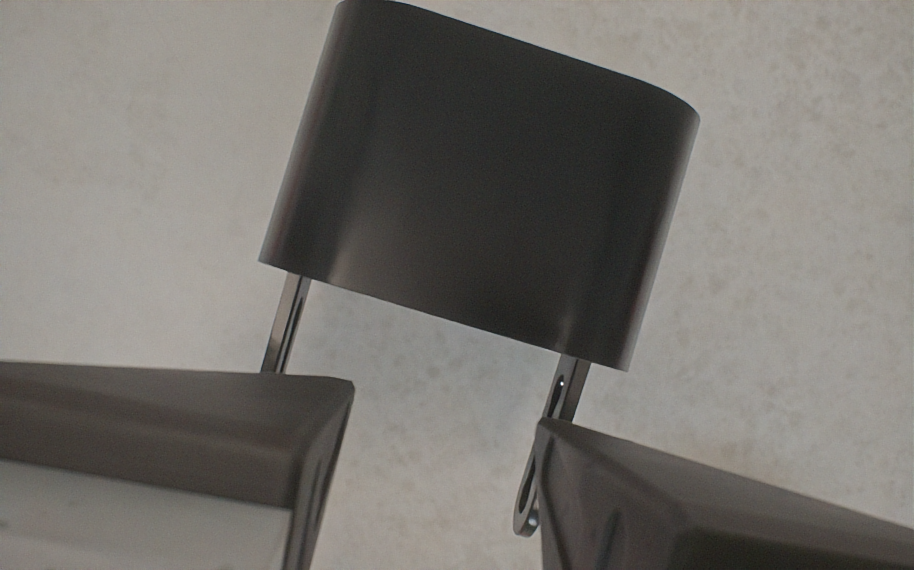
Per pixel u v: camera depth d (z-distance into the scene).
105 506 0.050
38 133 0.209
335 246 0.142
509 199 0.144
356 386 0.216
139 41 0.211
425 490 0.218
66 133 0.210
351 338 0.216
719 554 0.056
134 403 0.056
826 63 0.225
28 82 0.209
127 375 0.070
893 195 0.227
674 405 0.223
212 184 0.213
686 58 0.222
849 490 0.227
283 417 0.063
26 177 0.209
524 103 0.144
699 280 0.223
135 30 0.211
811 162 0.225
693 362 0.223
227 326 0.213
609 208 0.145
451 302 0.143
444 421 0.218
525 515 0.176
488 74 0.143
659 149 0.148
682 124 0.150
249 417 0.059
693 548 0.056
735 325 0.224
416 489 0.218
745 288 0.224
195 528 0.050
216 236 0.213
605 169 0.145
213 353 0.213
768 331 0.225
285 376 0.100
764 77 0.224
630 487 0.069
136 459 0.053
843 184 0.226
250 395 0.073
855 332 0.227
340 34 0.148
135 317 0.212
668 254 0.222
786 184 0.225
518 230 0.144
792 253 0.225
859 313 0.227
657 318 0.222
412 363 0.217
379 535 0.217
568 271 0.144
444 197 0.143
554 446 0.105
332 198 0.142
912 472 0.228
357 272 0.142
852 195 0.226
